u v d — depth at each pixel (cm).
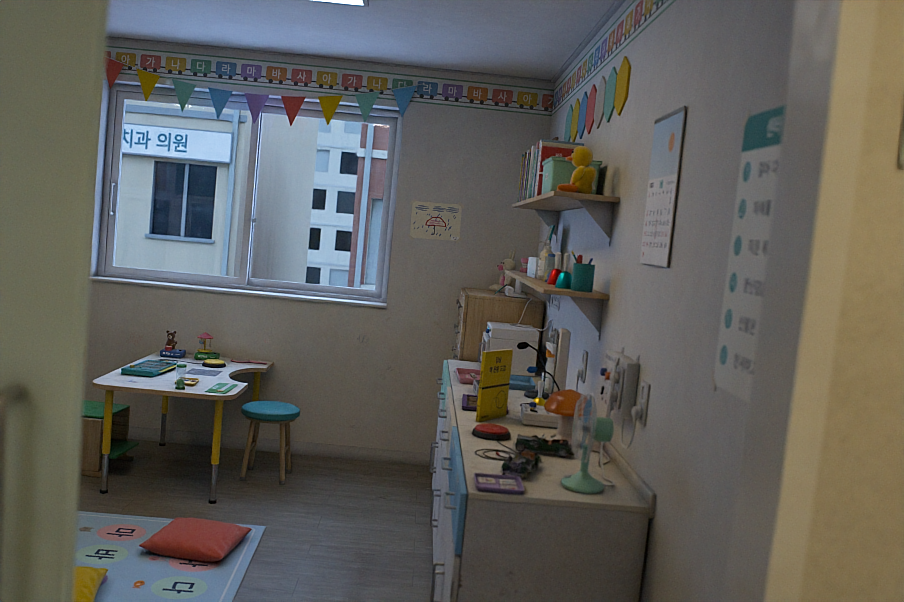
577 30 380.0
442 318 514.7
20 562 99.7
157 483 437.0
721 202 195.9
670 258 232.9
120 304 508.7
